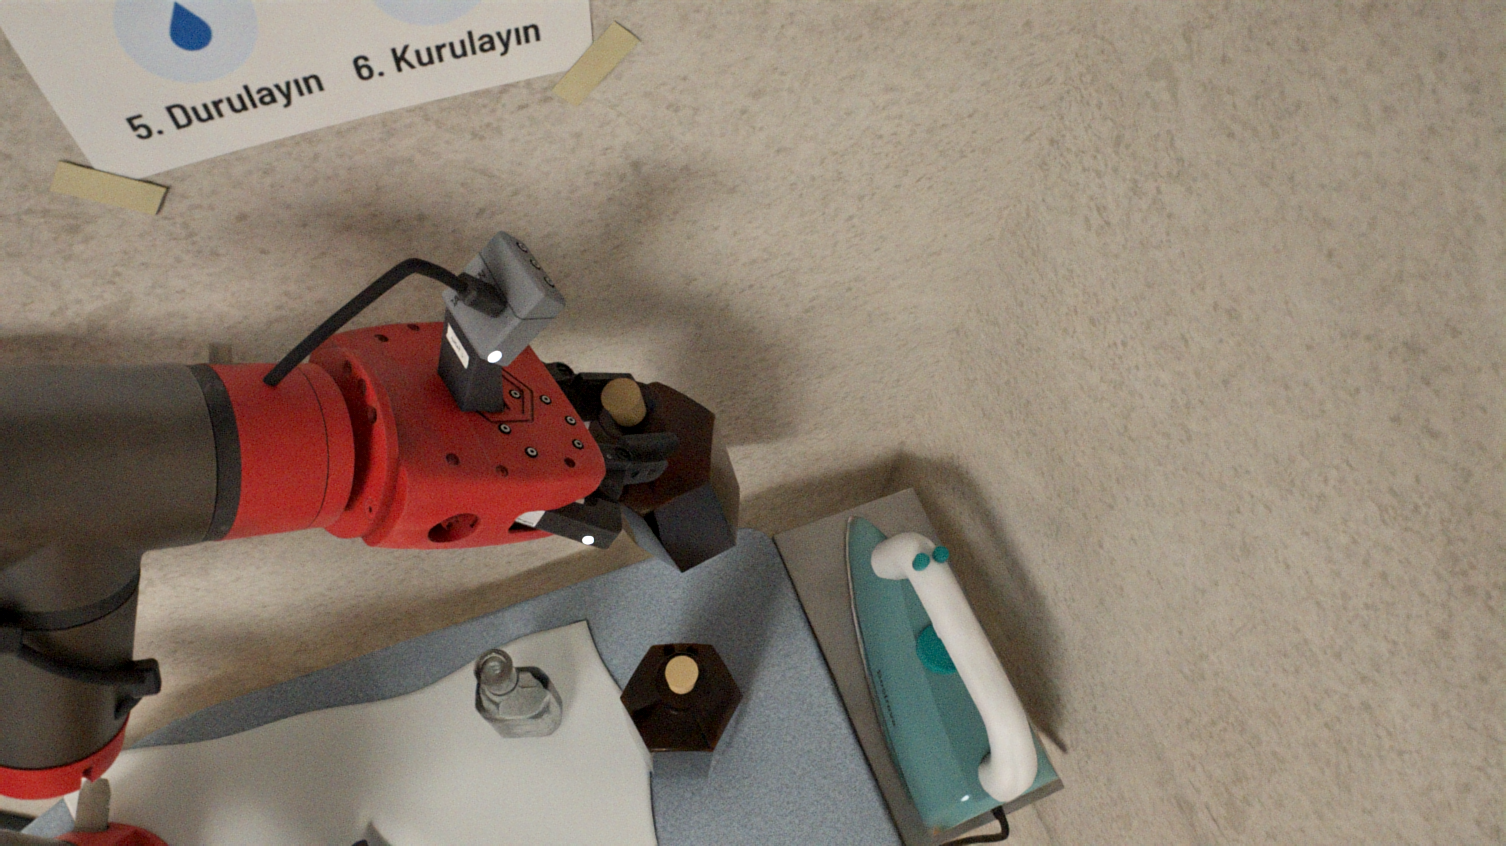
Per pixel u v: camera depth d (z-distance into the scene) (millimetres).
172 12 282
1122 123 463
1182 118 421
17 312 360
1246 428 449
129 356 411
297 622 735
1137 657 614
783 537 806
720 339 601
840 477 911
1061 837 828
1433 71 291
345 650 824
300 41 312
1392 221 330
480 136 385
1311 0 329
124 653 290
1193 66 402
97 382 250
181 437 262
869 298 627
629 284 514
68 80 285
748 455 780
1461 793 373
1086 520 624
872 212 541
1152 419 521
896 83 451
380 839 661
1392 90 310
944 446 811
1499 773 350
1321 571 426
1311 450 410
